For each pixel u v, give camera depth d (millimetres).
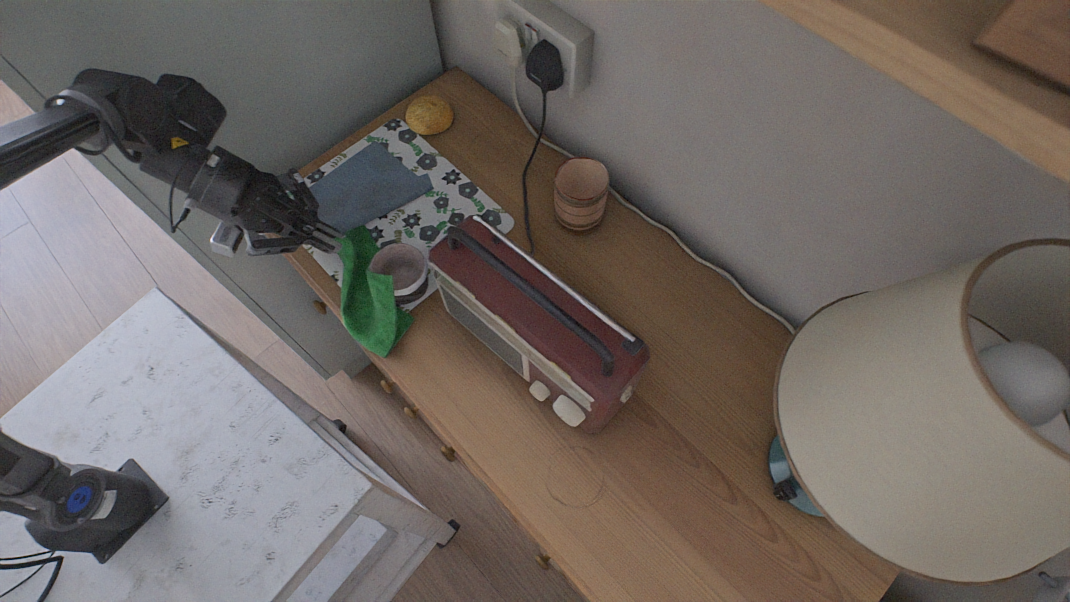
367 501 708
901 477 390
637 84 709
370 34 883
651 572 646
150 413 731
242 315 1686
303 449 708
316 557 681
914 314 385
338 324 1364
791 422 475
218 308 1697
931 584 964
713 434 711
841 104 522
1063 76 235
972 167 470
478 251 596
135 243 1802
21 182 1916
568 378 592
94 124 508
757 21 531
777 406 494
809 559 648
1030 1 228
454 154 909
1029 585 767
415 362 760
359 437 1524
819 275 687
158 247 1794
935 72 256
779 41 527
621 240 834
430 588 1365
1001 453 332
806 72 527
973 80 247
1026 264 411
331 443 1299
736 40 561
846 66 495
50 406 738
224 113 670
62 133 479
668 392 735
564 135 914
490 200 867
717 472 692
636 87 714
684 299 792
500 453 707
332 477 692
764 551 653
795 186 626
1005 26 238
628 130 783
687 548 656
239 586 643
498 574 1376
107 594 642
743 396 731
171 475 697
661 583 641
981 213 489
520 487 689
